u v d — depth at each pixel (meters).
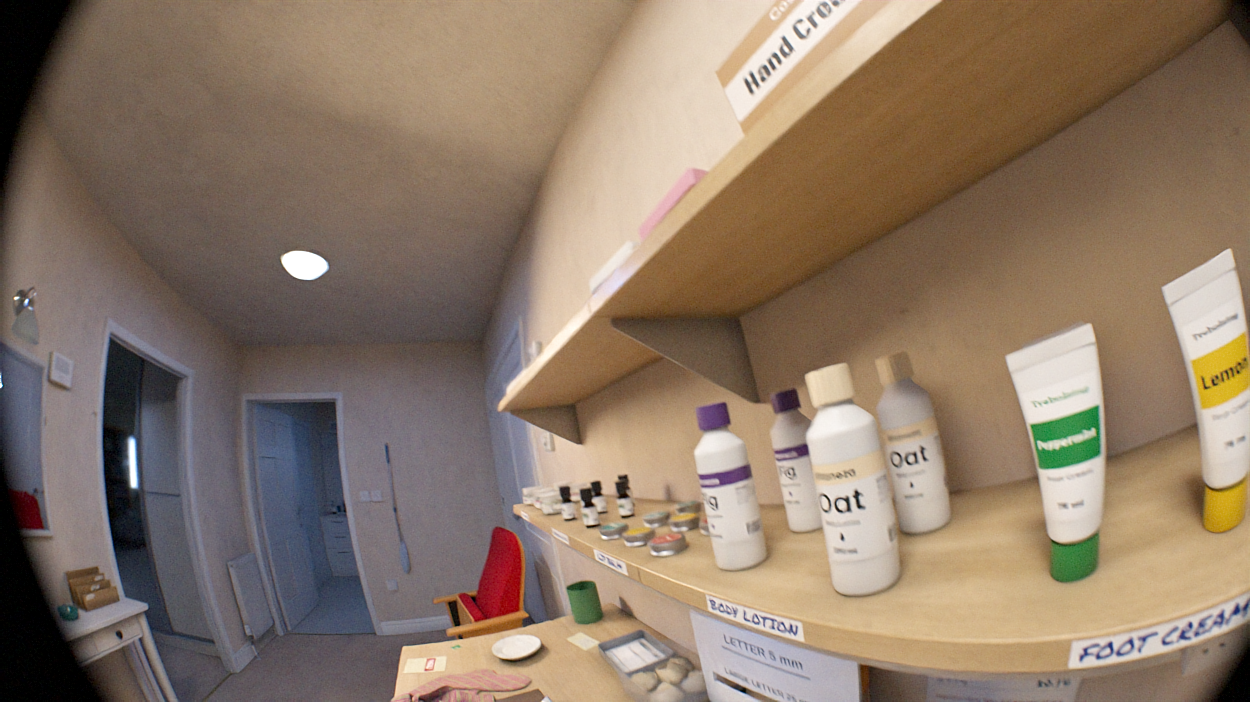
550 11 0.802
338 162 1.024
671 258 0.330
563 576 1.466
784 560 0.285
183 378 1.159
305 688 0.892
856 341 0.404
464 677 0.548
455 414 2.952
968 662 0.092
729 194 0.250
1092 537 0.082
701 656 0.480
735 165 0.232
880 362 0.286
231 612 0.941
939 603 0.137
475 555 2.605
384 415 2.619
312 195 1.103
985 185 0.264
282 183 0.966
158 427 1.028
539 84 1.044
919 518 0.236
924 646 0.114
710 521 0.313
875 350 0.383
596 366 0.695
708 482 0.316
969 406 0.289
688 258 0.337
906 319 0.351
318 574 2.699
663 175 0.733
